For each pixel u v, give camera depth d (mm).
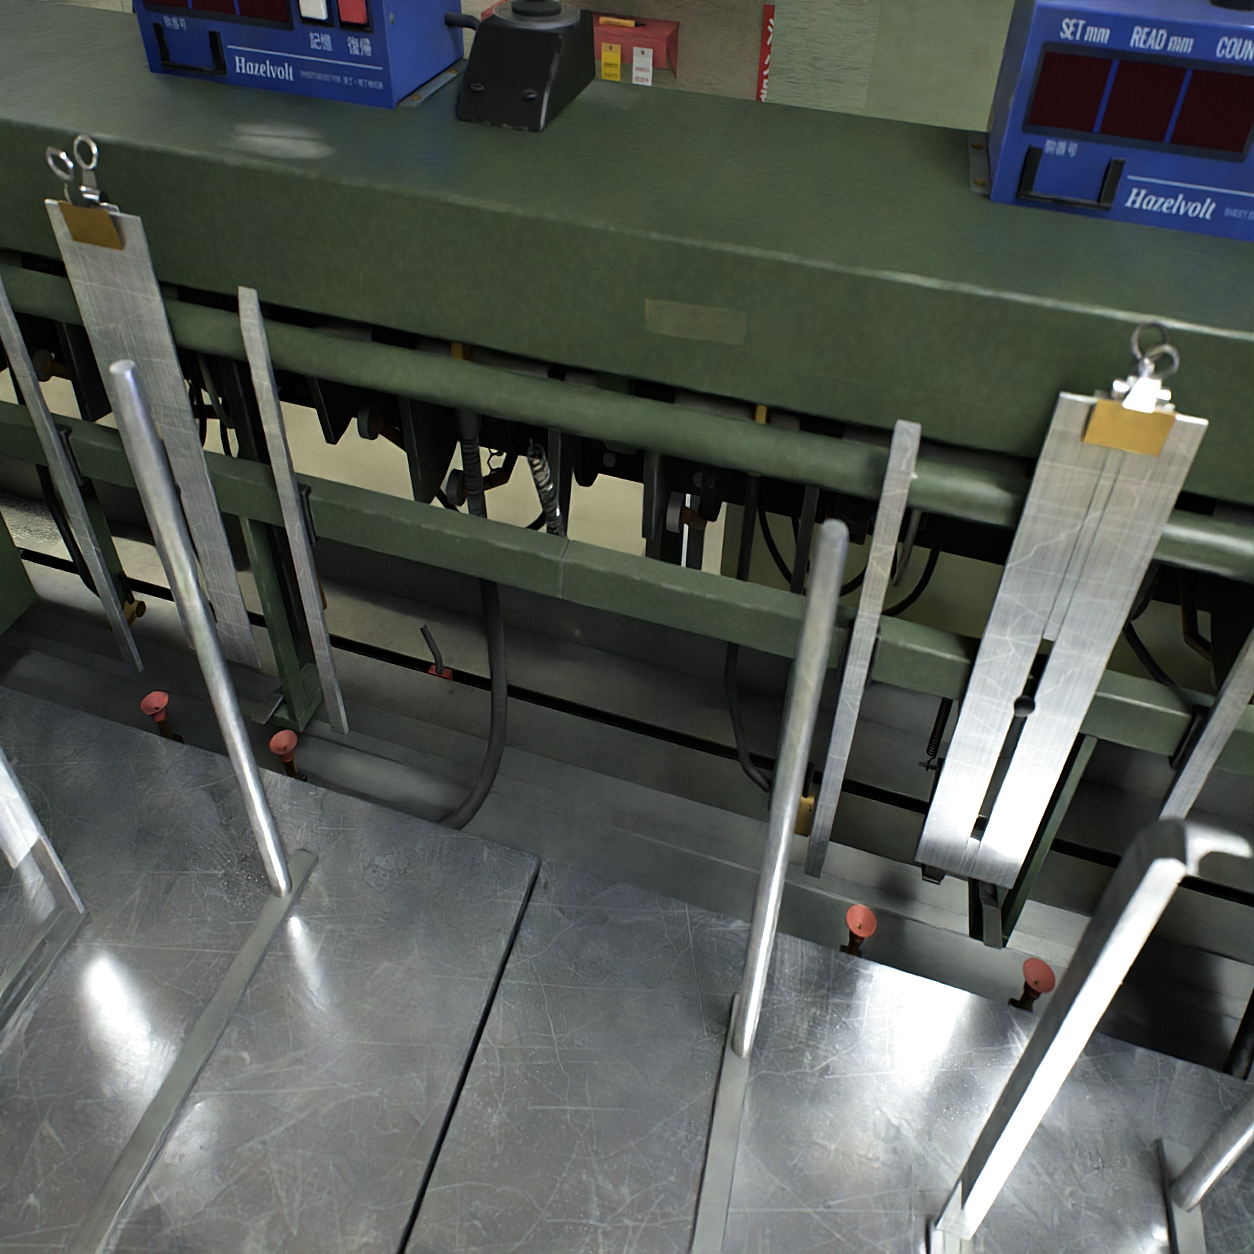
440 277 563
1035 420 504
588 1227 526
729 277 511
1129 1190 550
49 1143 545
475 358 641
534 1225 525
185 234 601
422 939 643
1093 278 489
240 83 662
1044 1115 578
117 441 684
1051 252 511
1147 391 431
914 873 859
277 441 613
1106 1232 534
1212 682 668
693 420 537
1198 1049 794
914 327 496
